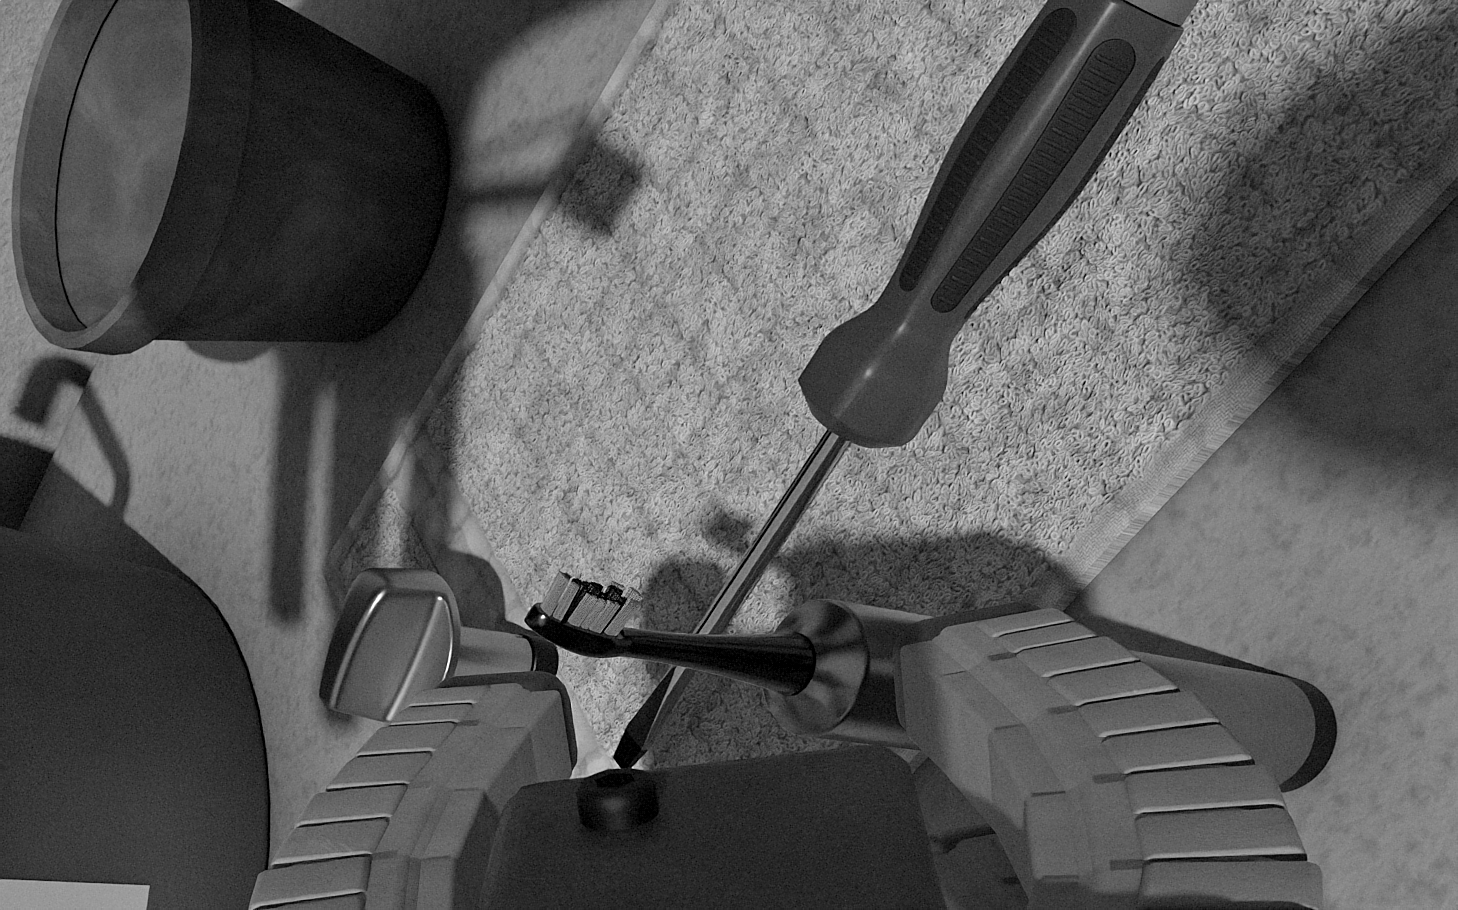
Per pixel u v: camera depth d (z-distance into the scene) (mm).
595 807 148
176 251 561
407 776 245
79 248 647
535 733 260
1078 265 409
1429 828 347
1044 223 402
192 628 695
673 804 151
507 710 264
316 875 220
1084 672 229
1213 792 192
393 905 210
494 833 242
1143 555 398
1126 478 397
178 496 751
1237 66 381
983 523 427
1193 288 387
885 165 455
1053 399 413
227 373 723
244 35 552
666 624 510
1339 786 361
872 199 457
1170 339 390
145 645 673
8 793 618
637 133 529
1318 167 366
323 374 667
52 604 660
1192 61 389
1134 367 397
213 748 669
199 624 699
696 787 153
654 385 518
